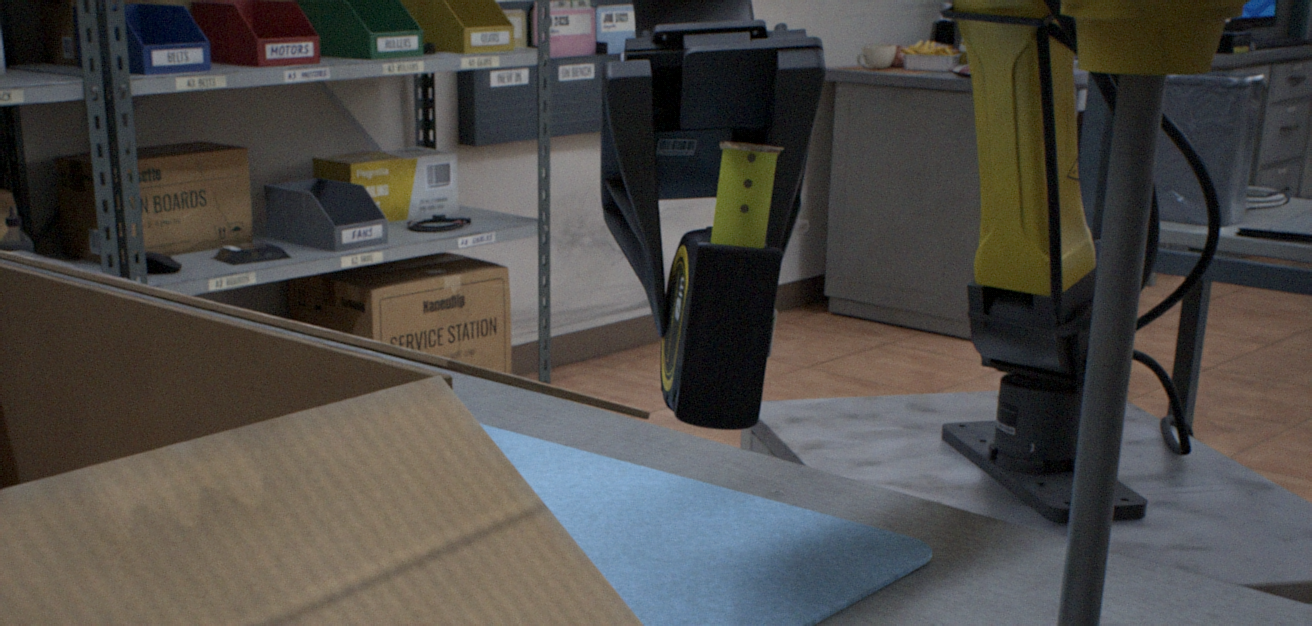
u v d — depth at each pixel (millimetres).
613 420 1068
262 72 3152
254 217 3771
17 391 698
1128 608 772
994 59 1003
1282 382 4426
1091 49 488
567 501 906
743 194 687
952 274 4844
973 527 877
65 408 674
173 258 3348
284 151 3785
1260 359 4662
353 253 3412
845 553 830
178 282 3135
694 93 731
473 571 459
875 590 790
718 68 717
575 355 4626
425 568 451
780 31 721
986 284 1094
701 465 979
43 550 398
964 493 1125
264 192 3773
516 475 493
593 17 4337
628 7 4436
